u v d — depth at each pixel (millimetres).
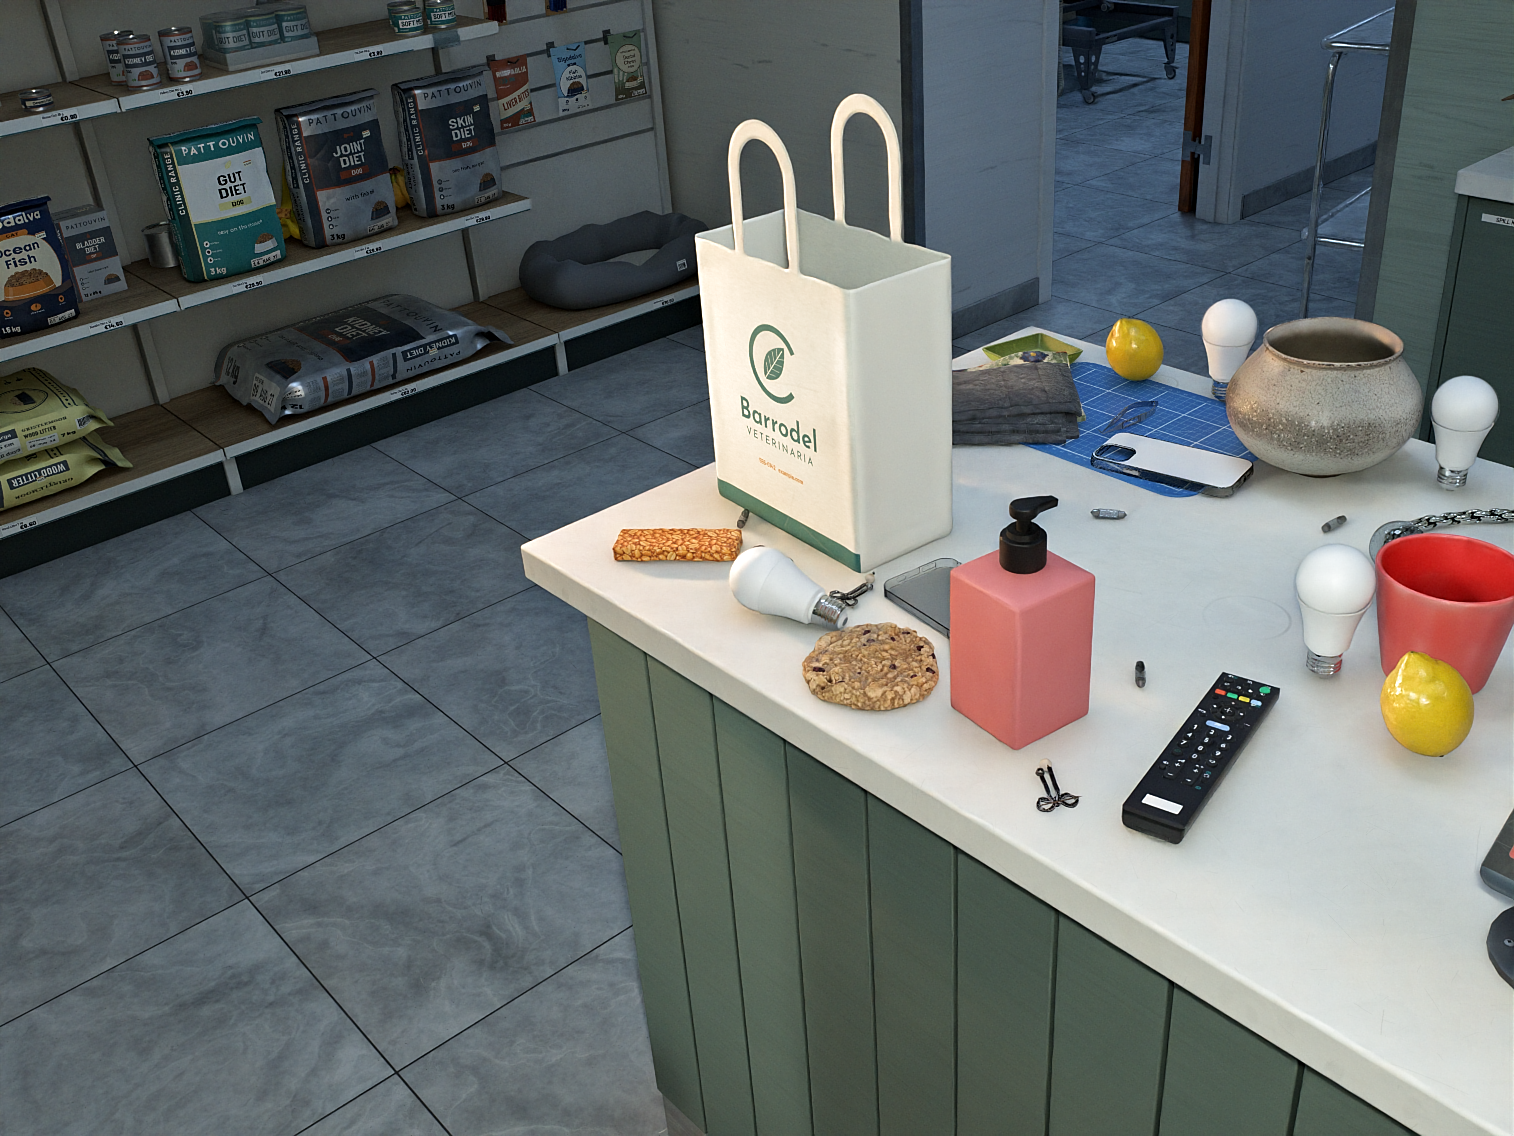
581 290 4268
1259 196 5126
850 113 1314
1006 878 1125
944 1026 1273
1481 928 917
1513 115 2742
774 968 1477
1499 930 907
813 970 1416
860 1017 1380
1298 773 1061
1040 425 1561
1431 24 2794
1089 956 1083
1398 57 2865
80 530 3504
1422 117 2875
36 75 3471
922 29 3816
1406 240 2994
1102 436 1559
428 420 4036
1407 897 945
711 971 1594
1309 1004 875
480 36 3799
